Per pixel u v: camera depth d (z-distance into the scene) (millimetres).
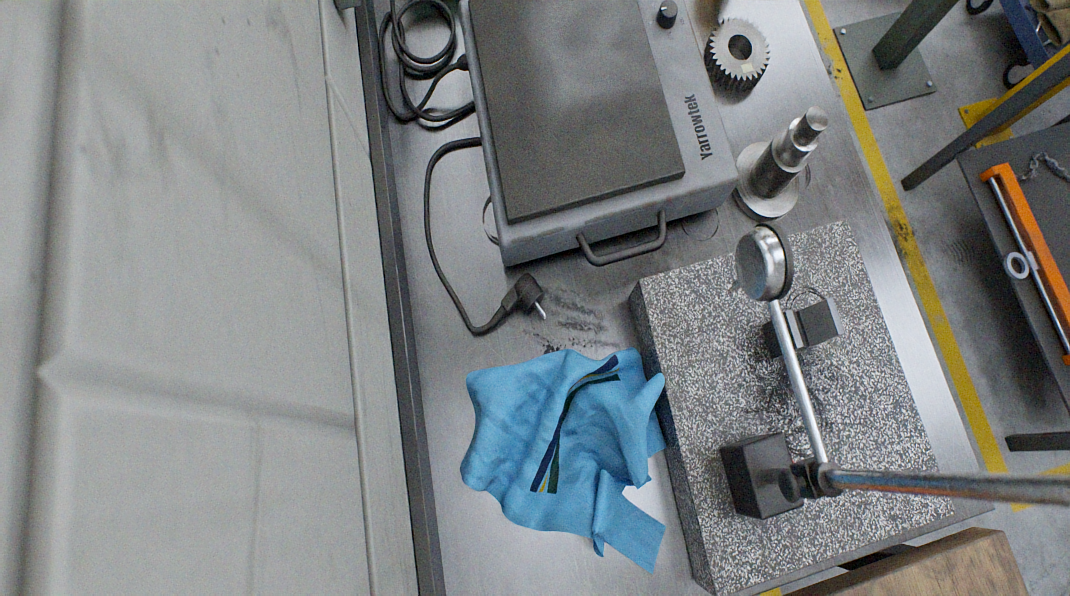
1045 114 1719
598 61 561
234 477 209
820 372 497
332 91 462
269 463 239
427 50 667
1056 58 1440
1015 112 1268
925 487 251
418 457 487
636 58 562
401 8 662
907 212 1617
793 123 530
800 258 527
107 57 177
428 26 677
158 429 171
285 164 321
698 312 511
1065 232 1374
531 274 589
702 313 511
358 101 562
